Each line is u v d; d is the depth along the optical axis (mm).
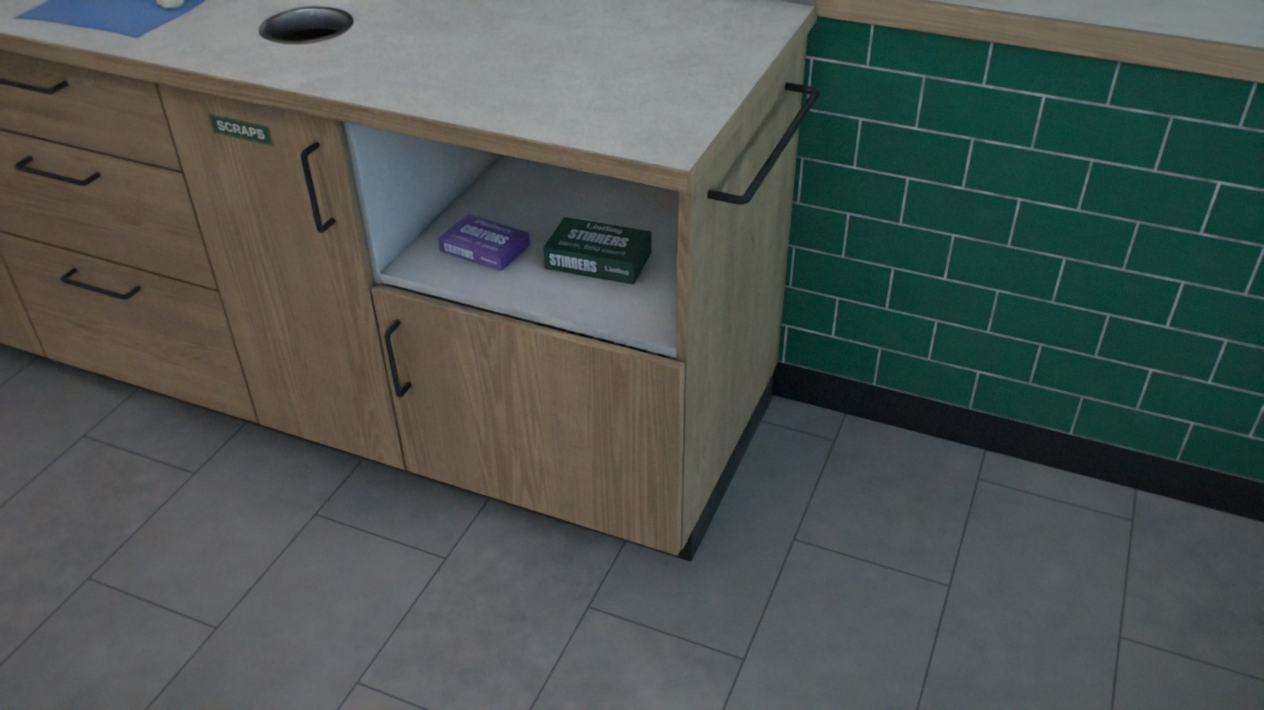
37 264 2268
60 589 2101
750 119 1754
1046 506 2240
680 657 1971
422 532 2202
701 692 1916
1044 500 2253
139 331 2266
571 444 1947
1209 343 2022
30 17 1913
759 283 2088
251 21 1895
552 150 1559
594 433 1907
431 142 1967
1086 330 2104
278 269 1979
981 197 2028
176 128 1866
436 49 1801
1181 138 1828
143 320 2238
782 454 2362
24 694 1925
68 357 2434
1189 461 2185
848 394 2421
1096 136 1881
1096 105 1851
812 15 1916
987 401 2289
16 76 1948
